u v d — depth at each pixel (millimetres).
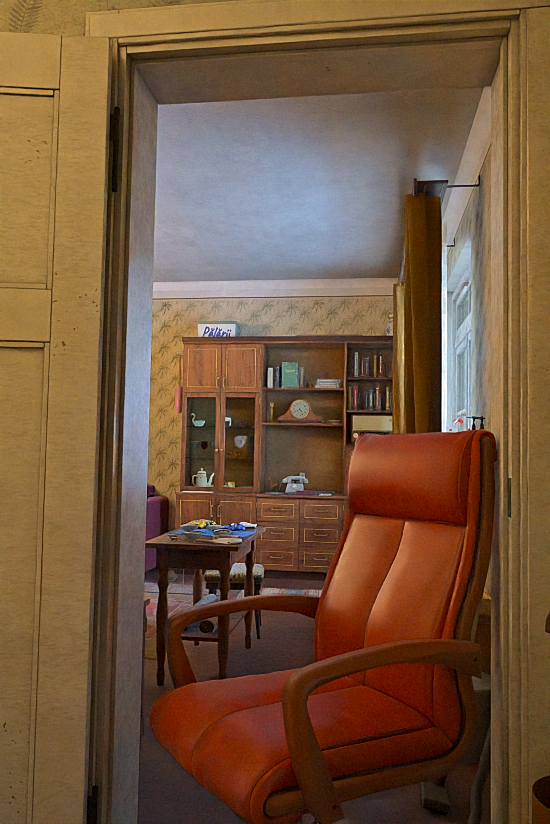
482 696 2458
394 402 5490
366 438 1931
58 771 1486
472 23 1536
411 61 1665
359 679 1677
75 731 1493
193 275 6352
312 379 6406
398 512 1759
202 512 6051
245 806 1228
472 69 1694
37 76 1568
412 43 1583
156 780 2294
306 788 1232
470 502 1577
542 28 1493
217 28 1602
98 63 1578
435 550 1625
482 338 3414
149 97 1825
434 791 2172
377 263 5835
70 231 1552
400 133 3460
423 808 2145
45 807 1480
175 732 1488
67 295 1544
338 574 1852
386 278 6322
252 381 6188
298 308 6481
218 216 4738
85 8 1675
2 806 1487
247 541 3360
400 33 1558
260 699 1531
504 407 1506
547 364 1450
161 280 6563
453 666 1425
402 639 1555
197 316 6620
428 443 1691
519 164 1502
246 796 1230
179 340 6631
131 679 1734
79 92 1571
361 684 1677
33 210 1563
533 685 1417
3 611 1510
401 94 3085
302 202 4442
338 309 6426
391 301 6359
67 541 1514
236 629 4253
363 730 1396
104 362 1598
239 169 3940
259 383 6177
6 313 1533
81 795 1486
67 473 1522
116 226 1629
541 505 1435
